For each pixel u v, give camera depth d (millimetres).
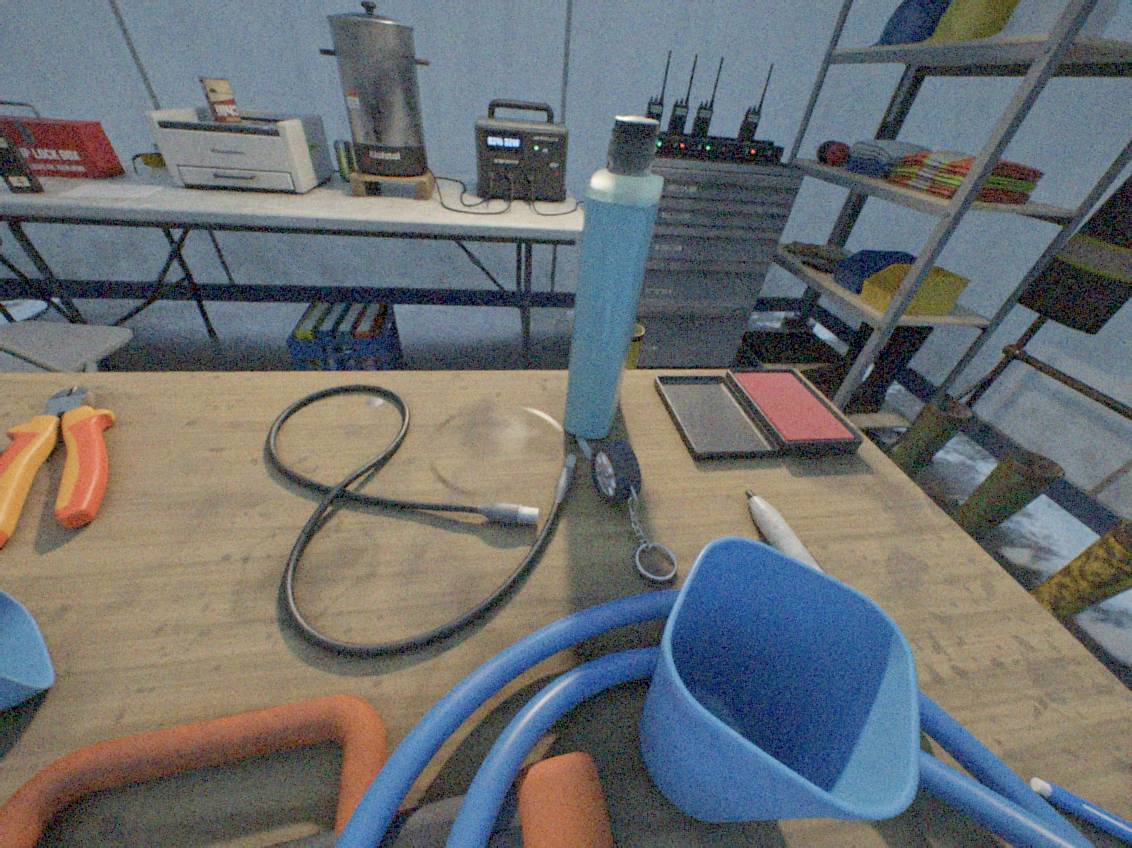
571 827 145
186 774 163
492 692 179
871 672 131
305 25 1501
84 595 212
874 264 1696
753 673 175
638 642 216
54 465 274
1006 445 1549
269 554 237
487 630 215
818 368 1939
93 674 186
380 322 1730
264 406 336
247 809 157
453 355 2069
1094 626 1202
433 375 389
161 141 1186
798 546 252
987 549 1391
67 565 223
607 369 292
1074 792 182
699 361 2026
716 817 146
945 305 1499
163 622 205
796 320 2508
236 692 185
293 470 280
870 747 116
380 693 189
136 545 235
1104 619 1224
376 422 332
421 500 276
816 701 150
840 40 1737
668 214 1575
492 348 2152
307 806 159
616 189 259
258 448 300
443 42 1580
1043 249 1432
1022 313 1494
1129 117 1231
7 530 229
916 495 317
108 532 240
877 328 1462
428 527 260
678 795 153
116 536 238
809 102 1756
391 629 211
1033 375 1466
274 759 169
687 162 1485
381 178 1332
